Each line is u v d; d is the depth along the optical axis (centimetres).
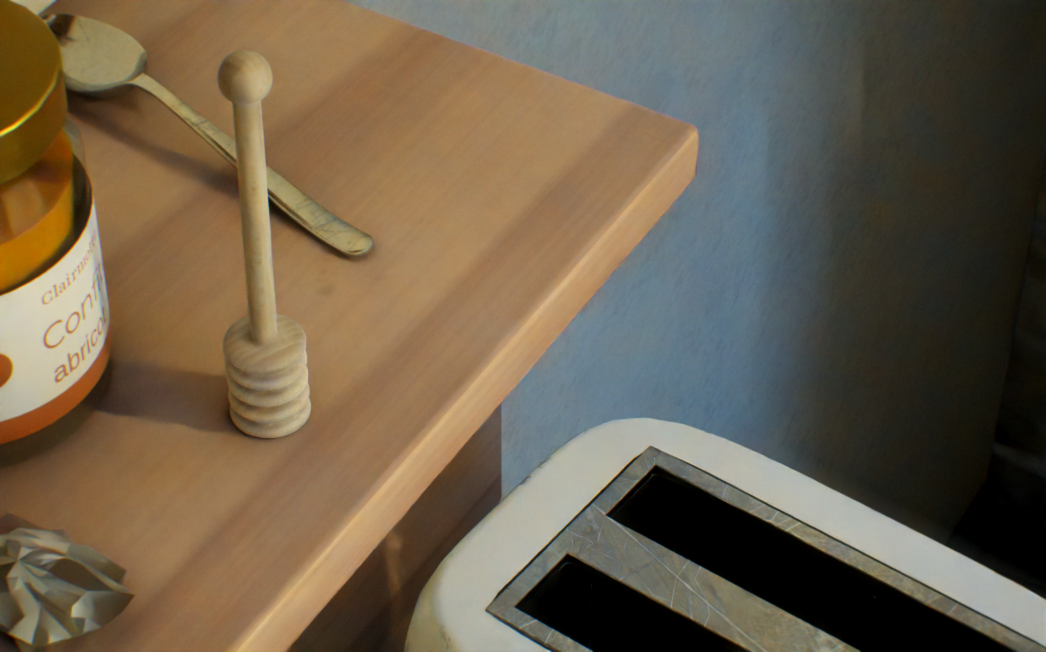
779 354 158.1
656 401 140.9
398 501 63.9
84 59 75.2
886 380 183.6
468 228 70.0
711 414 150.4
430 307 67.6
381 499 63.0
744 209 142.4
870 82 154.8
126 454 63.6
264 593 60.2
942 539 220.3
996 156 189.0
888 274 173.9
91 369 63.3
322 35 76.5
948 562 93.2
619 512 95.8
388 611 114.3
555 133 73.0
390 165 71.9
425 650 91.9
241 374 62.8
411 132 73.0
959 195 183.3
